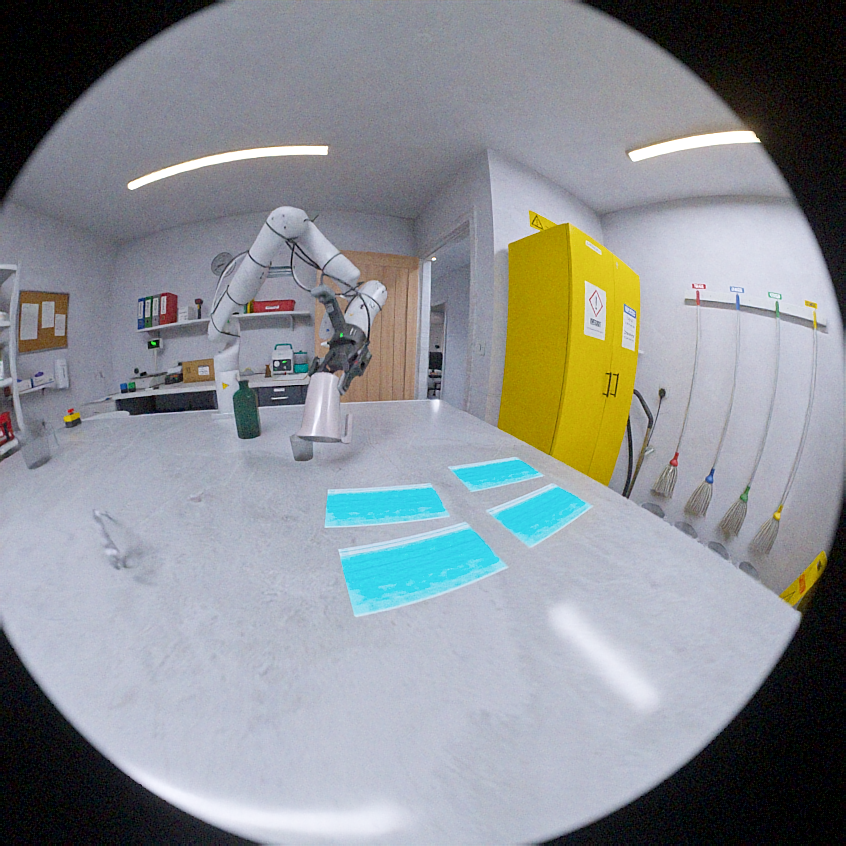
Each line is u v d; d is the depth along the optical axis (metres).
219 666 0.101
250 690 0.091
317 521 0.317
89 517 0.179
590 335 0.882
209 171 0.862
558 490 0.392
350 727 0.081
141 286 1.422
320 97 0.524
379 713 0.095
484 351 1.322
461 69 0.349
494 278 1.162
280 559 0.242
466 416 0.857
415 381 2.431
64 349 0.773
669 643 0.077
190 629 0.123
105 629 0.064
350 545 0.279
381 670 0.132
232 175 1.004
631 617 0.131
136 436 0.511
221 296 0.618
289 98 0.483
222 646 0.121
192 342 1.796
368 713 0.094
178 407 1.891
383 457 0.528
